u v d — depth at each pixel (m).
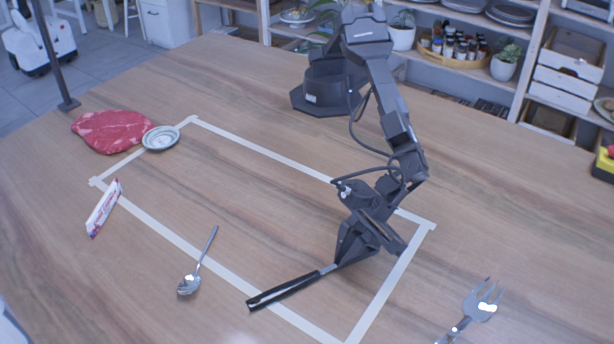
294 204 0.853
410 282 0.698
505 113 2.384
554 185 0.878
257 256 0.750
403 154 0.674
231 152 0.993
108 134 1.035
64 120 1.135
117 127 1.063
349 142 1.016
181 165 0.959
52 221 0.820
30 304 0.658
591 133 2.199
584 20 1.522
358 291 0.688
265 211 0.839
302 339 0.622
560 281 0.677
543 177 0.901
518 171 0.919
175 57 1.437
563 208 0.820
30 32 3.042
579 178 0.895
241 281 0.708
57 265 0.729
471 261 0.726
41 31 1.019
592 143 2.141
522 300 0.654
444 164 0.944
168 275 0.718
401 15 2.622
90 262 0.737
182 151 1.001
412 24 2.090
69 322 0.635
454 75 2.617
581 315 0.618
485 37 2.343
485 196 0.858
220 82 1.273
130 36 3.823
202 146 1.015
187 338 0.622
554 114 2.162
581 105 1.728
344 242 0.710
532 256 0.726
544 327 0.610
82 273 0.717
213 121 1.101
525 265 0.712
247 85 1.253
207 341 0.619
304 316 0.653
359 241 0.674
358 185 0.632
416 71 2.784
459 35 2.135
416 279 0.702
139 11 3.573
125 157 0.988
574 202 0.833
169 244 0.774
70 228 0.805
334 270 0.723
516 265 0.713
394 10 2.633
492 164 0.941
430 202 0.849
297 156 0.976
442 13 1.944
